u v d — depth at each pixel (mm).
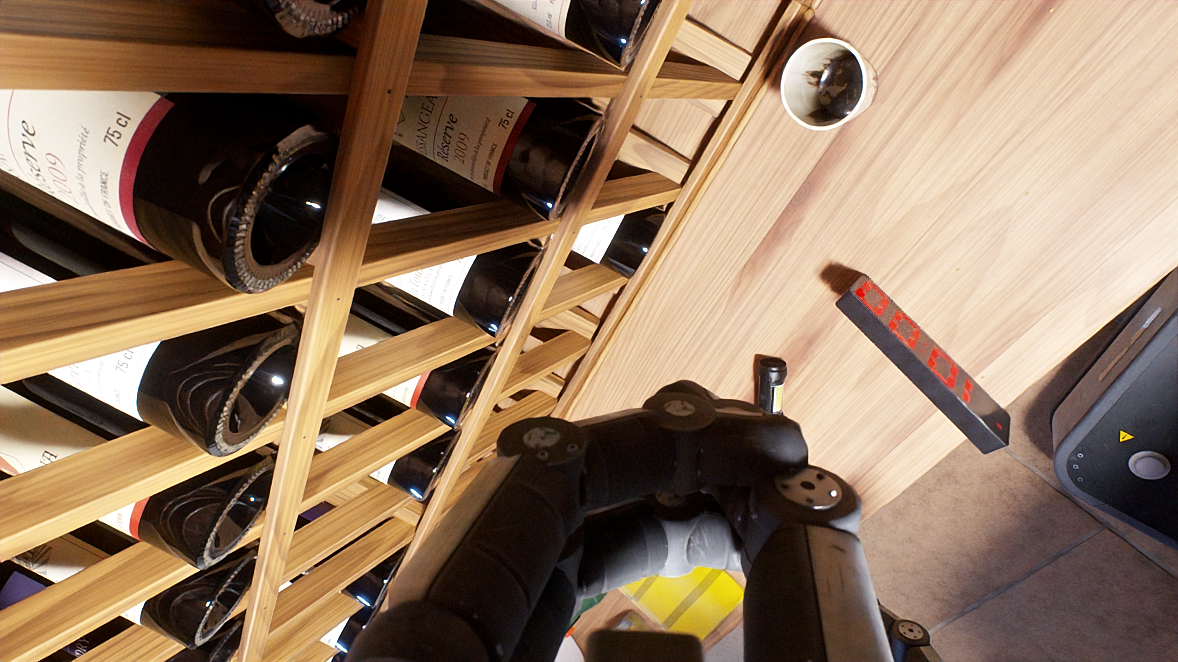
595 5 305
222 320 258
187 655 442
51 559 377
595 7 306
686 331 648
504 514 127
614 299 690
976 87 449
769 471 162
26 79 155
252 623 469
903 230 503
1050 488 1253
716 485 180
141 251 283
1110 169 420
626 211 515
